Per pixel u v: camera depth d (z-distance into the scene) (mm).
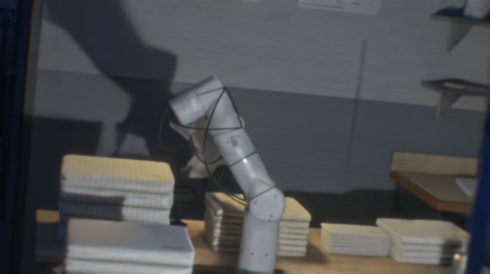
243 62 5049
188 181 5107
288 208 3869
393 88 5230
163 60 4969
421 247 3901
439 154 5349
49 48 4851
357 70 5174
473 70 5299
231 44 5021
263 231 3427
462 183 5020
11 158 5126
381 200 5333
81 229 2985
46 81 4876
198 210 5146
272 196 3337
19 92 5073
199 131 3671
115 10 4878
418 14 5182
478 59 5293
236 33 5015
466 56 5276
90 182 3588
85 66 4900
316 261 3782
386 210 5349
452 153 5362
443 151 5350
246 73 5063
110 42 4902
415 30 5195
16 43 6569
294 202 3983
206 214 3963
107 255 2834
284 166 5192
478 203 1011
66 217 3612
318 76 5139
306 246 3972
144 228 3074
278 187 3392
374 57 5179
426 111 5289
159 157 5055
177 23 4949
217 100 3312
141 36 4926
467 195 4876
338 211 5296
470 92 5017
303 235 3799
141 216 3635
